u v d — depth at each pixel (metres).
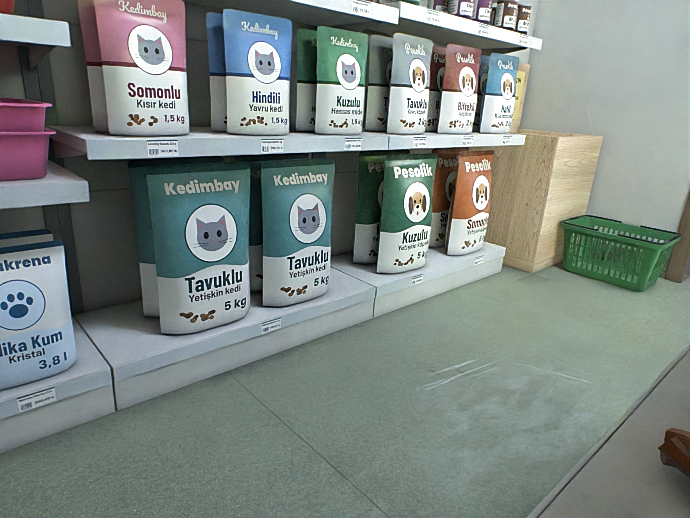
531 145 2.082
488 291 1.944
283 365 1.322
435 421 1.125
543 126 2.522
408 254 1.717
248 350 1.308
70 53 1.124
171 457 0.968
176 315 1.179
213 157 1.310
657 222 2.206
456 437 1.075
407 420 1.123
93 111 1.024
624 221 2.310
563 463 1.015
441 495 0.913
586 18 2.276
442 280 1.872
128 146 0.947
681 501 0.257
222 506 0.860
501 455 1.028
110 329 1.218
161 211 1.099
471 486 0.939
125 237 1.331
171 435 1.029
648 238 2.245
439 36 1.756
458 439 1.069
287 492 0.899
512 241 2.232
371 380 1.276
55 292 0.972
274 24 1.147
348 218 1.901
